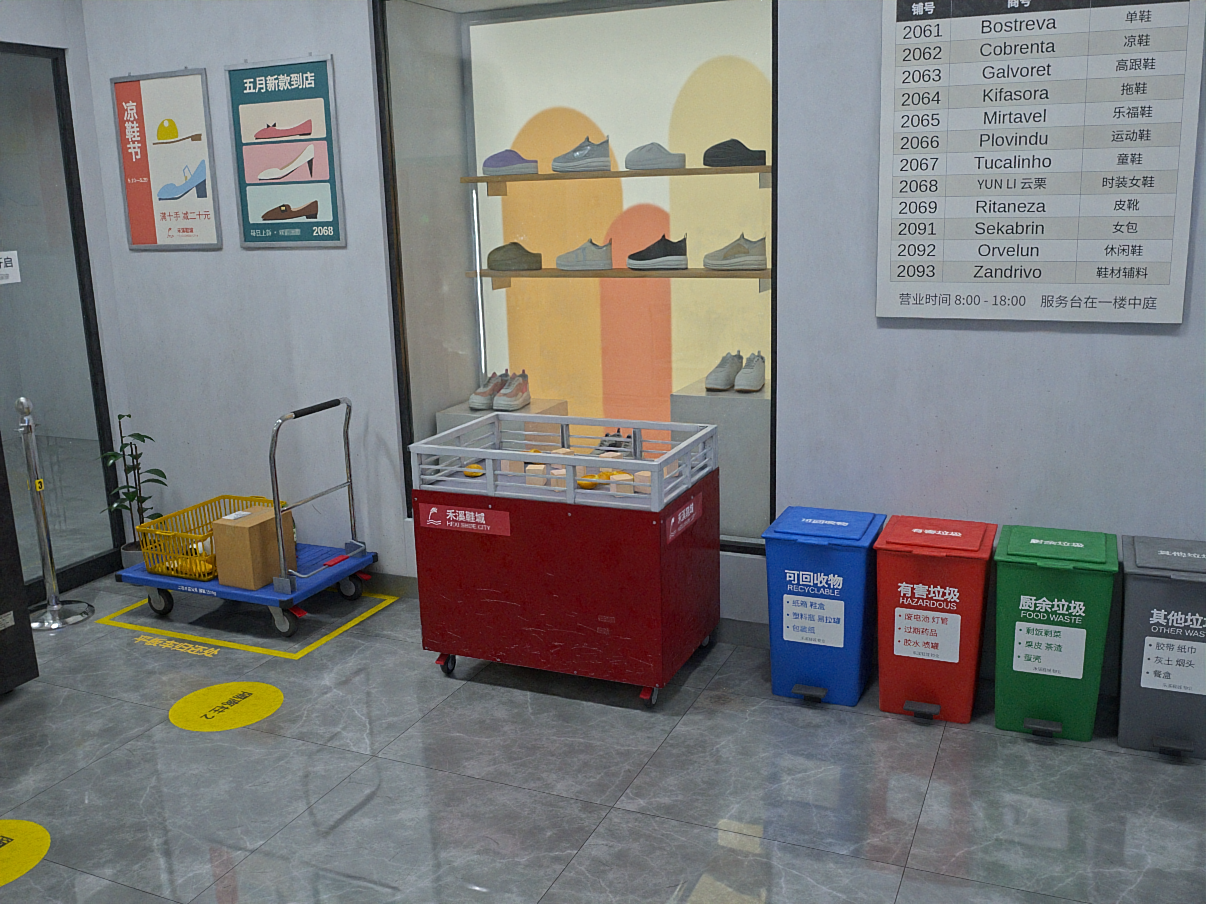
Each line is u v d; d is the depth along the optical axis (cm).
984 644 375.6
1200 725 316.8
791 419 385.9
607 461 345.6
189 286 483.3
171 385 500.5
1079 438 348.6
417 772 327.9
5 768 335.1
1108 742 331.5
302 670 401.7
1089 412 345.7
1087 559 320.6
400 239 443.1
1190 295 326.8
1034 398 351.5
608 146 449.8
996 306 347.2
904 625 345.7
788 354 381.2
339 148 436.2
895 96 345.4
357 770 329.9
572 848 287.3
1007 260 342.8
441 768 329.8
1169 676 316.8
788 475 390.9
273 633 437.0
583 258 460.6
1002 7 327.4
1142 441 341.2
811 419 382.9
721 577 410.2
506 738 347.1
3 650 375.2
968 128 338.9
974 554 331.1
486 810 306.4
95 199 488.1
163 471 514.6
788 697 369.1
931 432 367.2
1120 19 315.5
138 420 513.9
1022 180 335.9
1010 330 349.9
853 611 351.5
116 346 504.9
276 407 478.3
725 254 434.8
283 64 436.6
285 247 457.5
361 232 440.7
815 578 353.8
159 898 270.0
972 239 345.7
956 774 317.0
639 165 440.2
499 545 368.3
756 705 364.2
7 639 376.5
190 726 360.2
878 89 349.9
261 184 454.7
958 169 342.7
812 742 338.5
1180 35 310.2
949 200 345.9
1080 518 353.8
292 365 469.6
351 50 424.3
